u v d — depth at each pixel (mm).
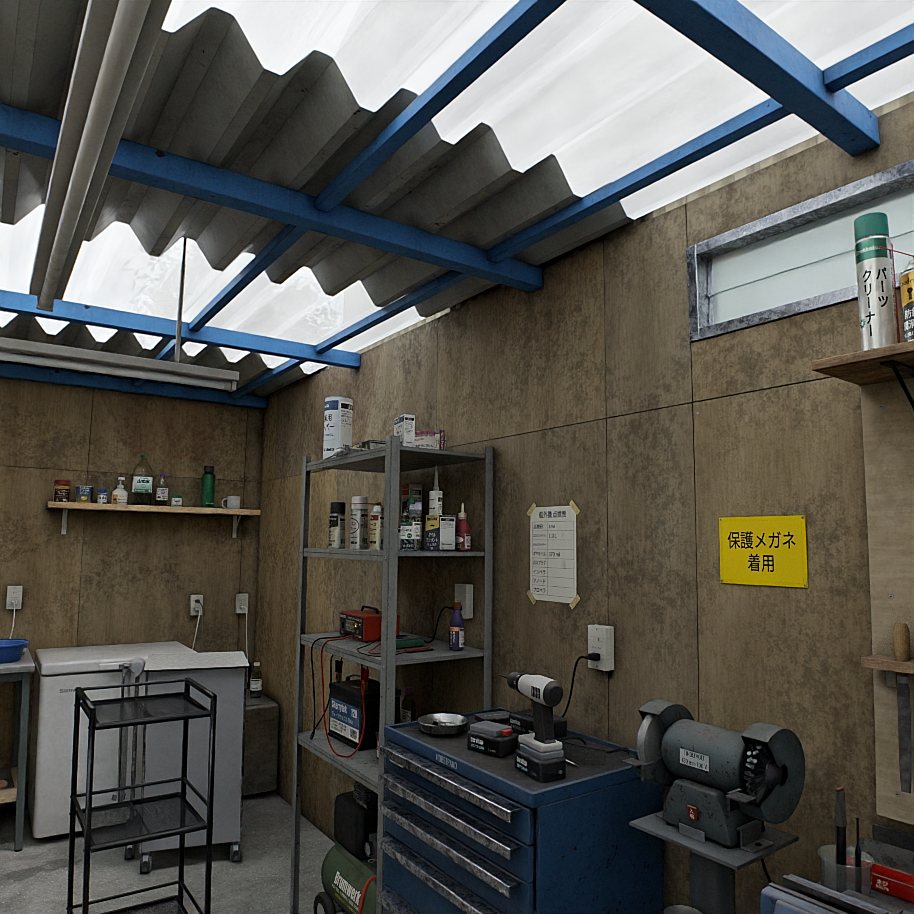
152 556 4009
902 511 1300
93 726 2094
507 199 1955
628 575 1902
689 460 1765
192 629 4105
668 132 1537
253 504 4387
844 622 1415
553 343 2226
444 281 2346
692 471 1755
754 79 1223
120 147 1544
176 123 1638
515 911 1481
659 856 1680
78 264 2290
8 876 2790
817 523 1479
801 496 1513
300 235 1985
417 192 1943
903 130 1379
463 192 1827
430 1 1180
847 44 1220
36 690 3324
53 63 1357
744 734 1312
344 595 3328
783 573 1531
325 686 3432
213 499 4127
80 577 3790
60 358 2045
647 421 1887
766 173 1636
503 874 1510
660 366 1864
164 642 3904
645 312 1920
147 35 713
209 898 2248
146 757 2932
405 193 1976
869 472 1356
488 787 1587
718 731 1394
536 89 1510
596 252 2094
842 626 1418
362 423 3302
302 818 3524
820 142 1527
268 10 1221
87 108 838
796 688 1488
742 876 1551
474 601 2472
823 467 1477
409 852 1832
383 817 2061
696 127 1495
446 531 2356
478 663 2426
